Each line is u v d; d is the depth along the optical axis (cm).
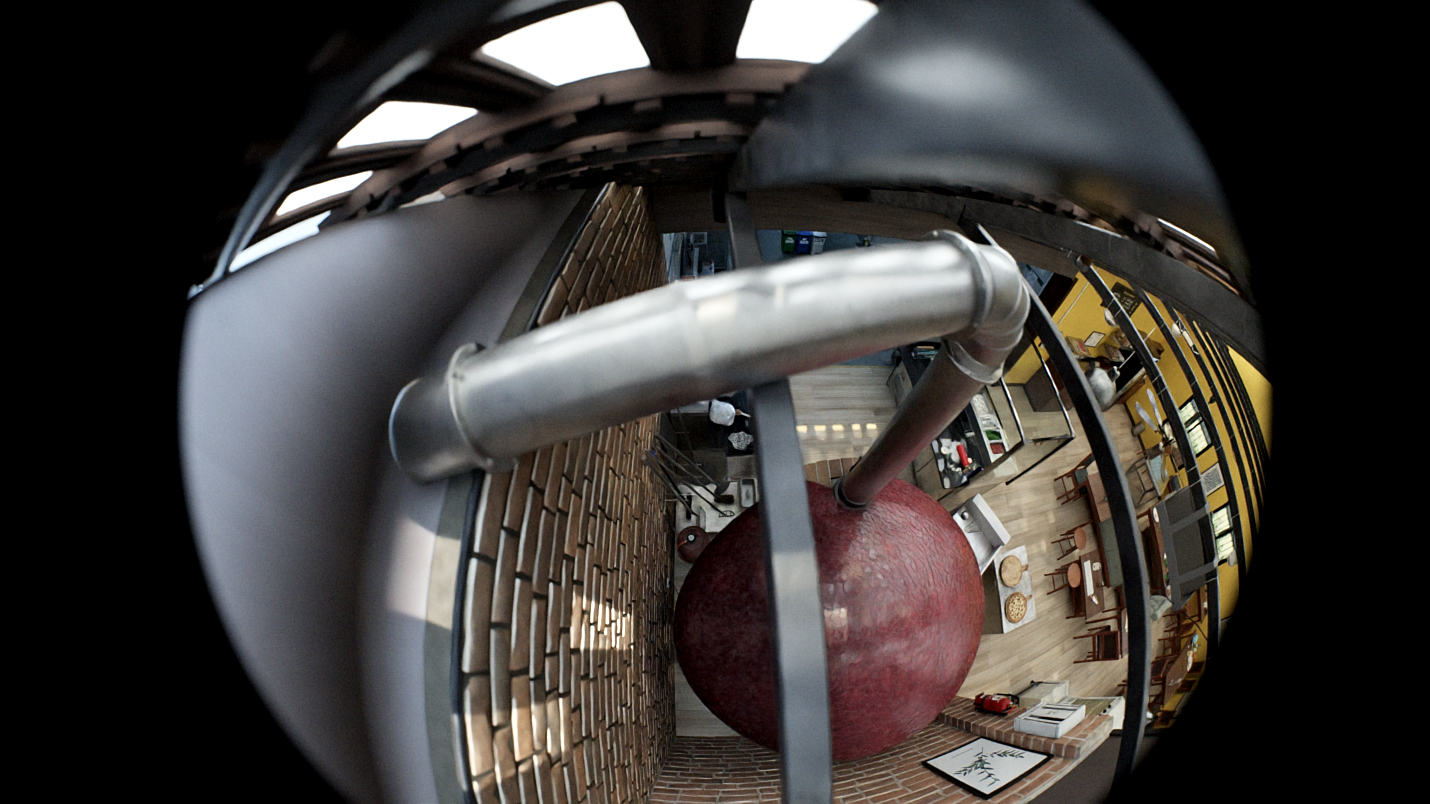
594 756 80.9
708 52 24.7
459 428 46.0
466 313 69.7
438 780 24.2
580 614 102.6
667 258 334.5
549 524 91.2
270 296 16.0
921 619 157.2
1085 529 321.3
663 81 29.7
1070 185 5.3
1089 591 236.0
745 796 126.2
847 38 11.3
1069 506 345.3
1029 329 362.8
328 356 29.9
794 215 256.4
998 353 81.2
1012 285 58.4
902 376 410.6
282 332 19.6
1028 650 249.1
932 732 166.5
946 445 313.6
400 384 48.6
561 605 91.2
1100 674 188.0
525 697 57.4
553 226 112.7
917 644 149.6
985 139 6.4
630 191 177.3
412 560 46.7
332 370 31.0
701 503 371.2
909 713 132.6
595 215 127.0
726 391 58.9
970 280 55.2
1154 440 345.3
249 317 12.7
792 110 24.3
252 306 12.9
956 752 118.6
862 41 10.2
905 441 135.1
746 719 144.2
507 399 48.6
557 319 100.4
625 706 128.6
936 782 95.3
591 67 26.1
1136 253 38.3
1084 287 268.5
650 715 169.7
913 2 5.6
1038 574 301.3
